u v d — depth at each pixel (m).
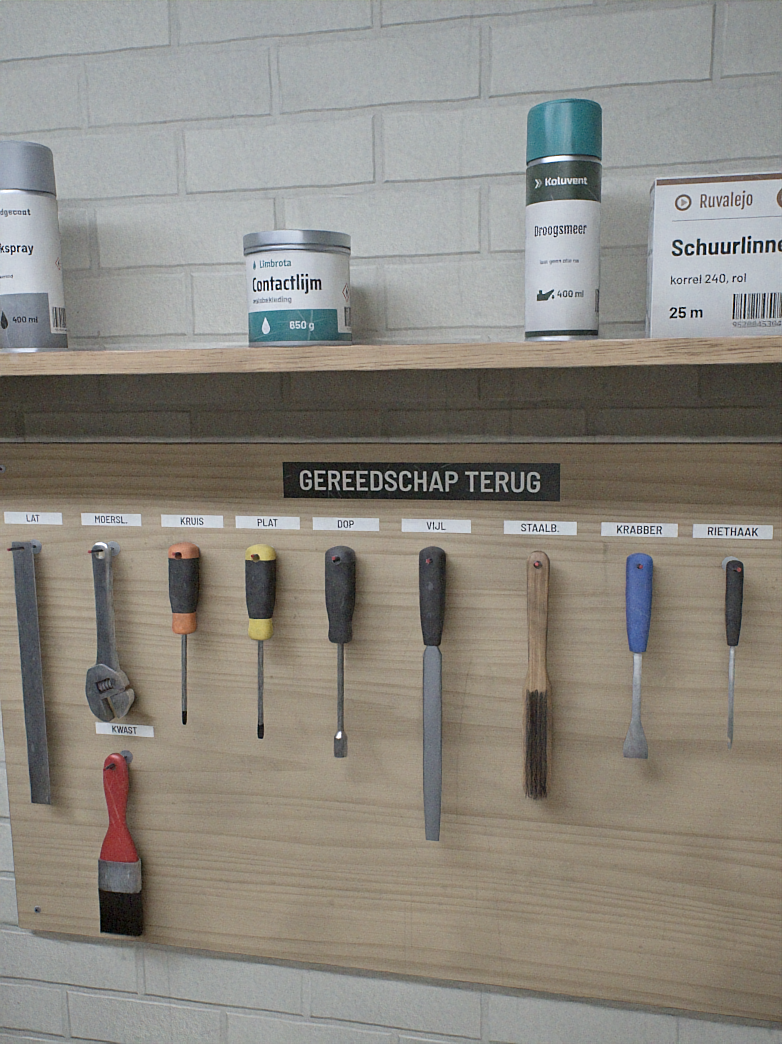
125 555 1.101
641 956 1.045
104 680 1.094
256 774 1.111
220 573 1.079
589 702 1.012
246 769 1.113
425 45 0.959
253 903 1.140
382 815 1.085
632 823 1.023
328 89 0.986
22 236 0.923
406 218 0.990
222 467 1.058
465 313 0.993
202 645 1.099
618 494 0.970
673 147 0.925
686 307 0.793
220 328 1.053
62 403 1.109
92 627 1.126
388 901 1.101
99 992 1.233
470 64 0.953
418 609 1.036
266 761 1.105
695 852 1.013
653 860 1.025
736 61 0.902
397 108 0.975
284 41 0.988
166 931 1.172
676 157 0.926
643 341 0.768
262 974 1.176
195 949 1.191
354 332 1.022
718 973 1.029
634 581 0.944
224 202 1.029
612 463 0.966
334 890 1.113
